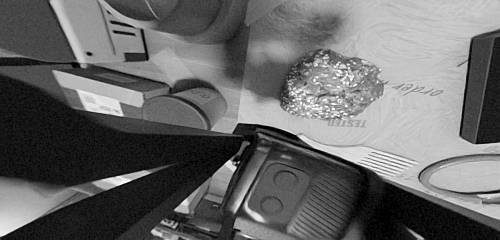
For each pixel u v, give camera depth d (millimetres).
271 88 214
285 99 192
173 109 174
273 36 177
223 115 244
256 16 169
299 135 242
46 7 125
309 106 176
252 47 189
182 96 181
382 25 149
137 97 212
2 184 1398
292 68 181
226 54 202
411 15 140
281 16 164
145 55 223
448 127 188
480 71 142
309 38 170
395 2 138
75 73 224
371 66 159
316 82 163
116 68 261
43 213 1767
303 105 180
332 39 165
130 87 214
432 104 178
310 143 244
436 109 179
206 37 152
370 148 223
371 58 166
